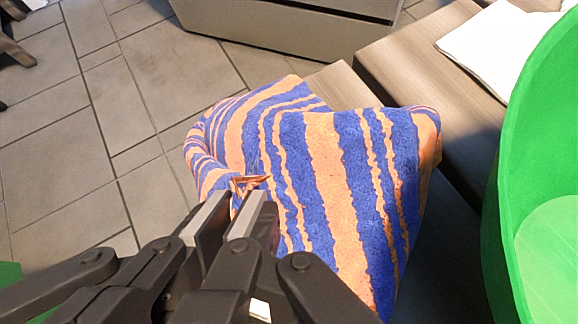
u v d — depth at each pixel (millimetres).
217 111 221
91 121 1143
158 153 1064
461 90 227
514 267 70
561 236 174
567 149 166
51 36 1357
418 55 244
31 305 66
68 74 1252
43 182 1048
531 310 160
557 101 143
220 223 108
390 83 234
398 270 162
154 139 1089
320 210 170
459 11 261
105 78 1228
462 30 244
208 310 55
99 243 945
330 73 242
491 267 97
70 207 1002
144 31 1326
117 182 1028
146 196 1000
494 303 100
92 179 1040
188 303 57
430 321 167
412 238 170
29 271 923
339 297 63
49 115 1169
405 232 166
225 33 1210
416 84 232
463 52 235
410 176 161
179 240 86
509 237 74
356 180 164
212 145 205
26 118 1171
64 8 1432
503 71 221
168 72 1217
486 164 202
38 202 1018
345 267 163
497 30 237
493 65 224
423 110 172
